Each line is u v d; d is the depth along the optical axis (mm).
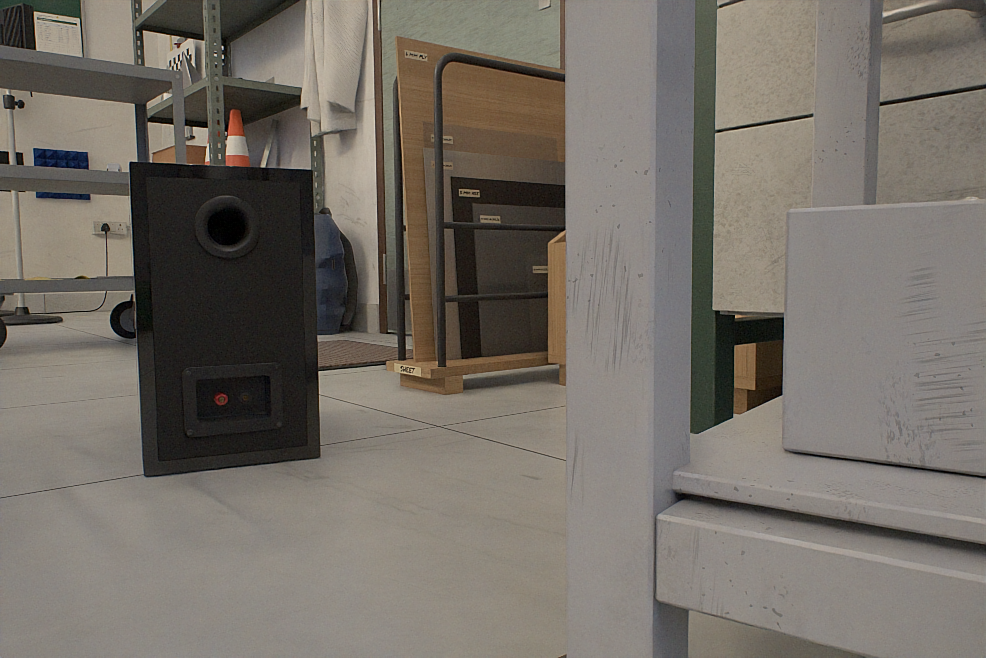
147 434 869
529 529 689
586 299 300
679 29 293
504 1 2118
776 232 835
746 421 399
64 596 560
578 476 307
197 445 891
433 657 466
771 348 1188
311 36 2702
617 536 299
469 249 1540
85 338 2626
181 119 2330
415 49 1480
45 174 2125
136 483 850
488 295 1460
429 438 1056
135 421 1194
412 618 518
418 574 591
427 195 1486
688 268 309
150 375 866
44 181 2170
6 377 1696
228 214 946
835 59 566
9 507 770
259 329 911
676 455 307
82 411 1282
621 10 283
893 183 739
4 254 4042
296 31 3087
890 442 307
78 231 4244
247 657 469
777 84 824
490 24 2169
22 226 4083
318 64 2681
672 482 305
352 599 548
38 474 892
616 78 286
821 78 573
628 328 290
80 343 2452
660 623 301
